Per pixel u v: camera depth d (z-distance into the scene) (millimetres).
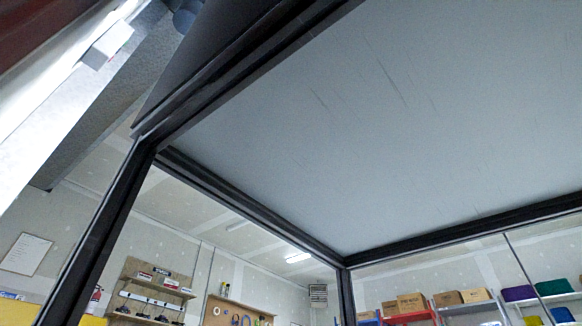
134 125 560
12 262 2979
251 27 416
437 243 792
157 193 3910
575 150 565
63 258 3339
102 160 3417
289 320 5774
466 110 496
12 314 2519
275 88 469
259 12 409
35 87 620
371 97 479
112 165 3483
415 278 5455
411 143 557
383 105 491
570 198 664
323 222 787
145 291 3865
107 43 951
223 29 513
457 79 451
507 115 503
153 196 3965
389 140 552
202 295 4517
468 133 536
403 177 636
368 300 5794
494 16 380
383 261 885
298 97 481
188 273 4493
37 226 3280
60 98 969
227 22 526
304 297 6456
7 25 284
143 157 517
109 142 3188
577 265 4158
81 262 368
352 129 533
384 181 647
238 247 5122
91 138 2519
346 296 873
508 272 4616
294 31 370
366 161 598
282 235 773
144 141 511
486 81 453
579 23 385
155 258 4187
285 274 6055
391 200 703
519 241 4744
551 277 4264
